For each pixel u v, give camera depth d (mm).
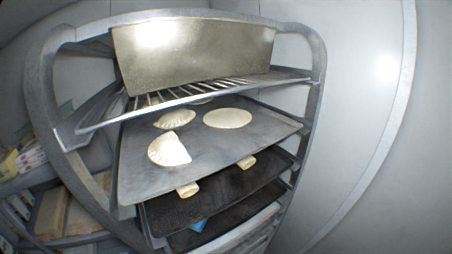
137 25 127
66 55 322
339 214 370
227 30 200
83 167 100
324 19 267
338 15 233
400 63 157
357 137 296
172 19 147
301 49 360
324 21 270
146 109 125
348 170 333
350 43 242
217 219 360
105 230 321
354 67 256
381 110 227
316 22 289
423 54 118
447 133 93
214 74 229
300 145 369
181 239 297
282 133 316
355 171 314
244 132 324
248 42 232
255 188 322
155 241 198
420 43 114
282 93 474
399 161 234
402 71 158
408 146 207
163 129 344
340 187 363
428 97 137
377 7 145
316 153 422
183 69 195
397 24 126
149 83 175
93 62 436
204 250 357
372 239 295
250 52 245
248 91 623
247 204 406
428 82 128
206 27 180
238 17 230
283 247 734
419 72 144
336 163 365
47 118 53
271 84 209
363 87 253
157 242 197
